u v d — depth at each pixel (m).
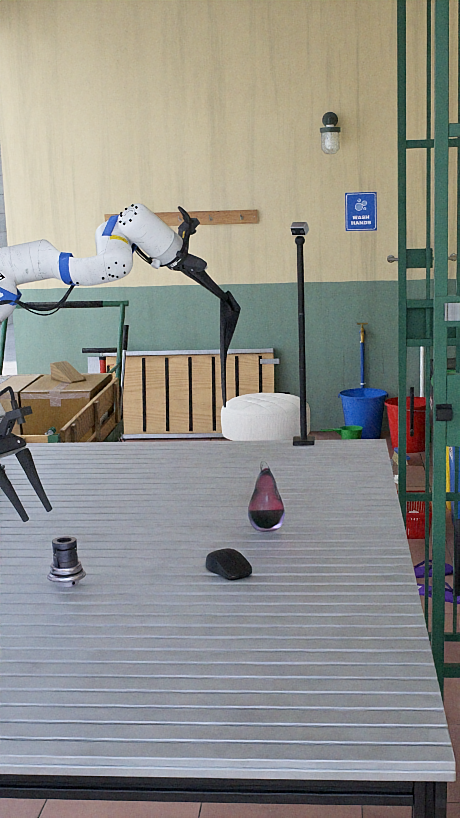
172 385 6.598
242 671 1.684
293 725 1.519
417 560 4.426
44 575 2.119
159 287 6.565
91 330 6.660
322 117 6.269
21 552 2.254
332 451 2.976
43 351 6.716
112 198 6.479
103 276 2.310
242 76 6.263
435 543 2.240
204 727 1.517
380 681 1.635
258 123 6.310
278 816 2.699
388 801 1.432
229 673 1.679
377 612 1.890
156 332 6.625
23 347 6.722
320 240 6.418
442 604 2.266
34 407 4.760
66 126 6.415
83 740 1.498
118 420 5.038
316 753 1.439
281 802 1.446
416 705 1.558
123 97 6.349
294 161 6.336
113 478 2.789
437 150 2.076
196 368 6.585
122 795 1.464
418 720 1.515
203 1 6.195
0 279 2.297
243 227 6.444
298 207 6.389
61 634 1.843
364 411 6.303
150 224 2.307
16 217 6.556
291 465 2.849
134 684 1.652
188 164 6.396
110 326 6.644
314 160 6.324
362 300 6.469
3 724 1.543
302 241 2.950
